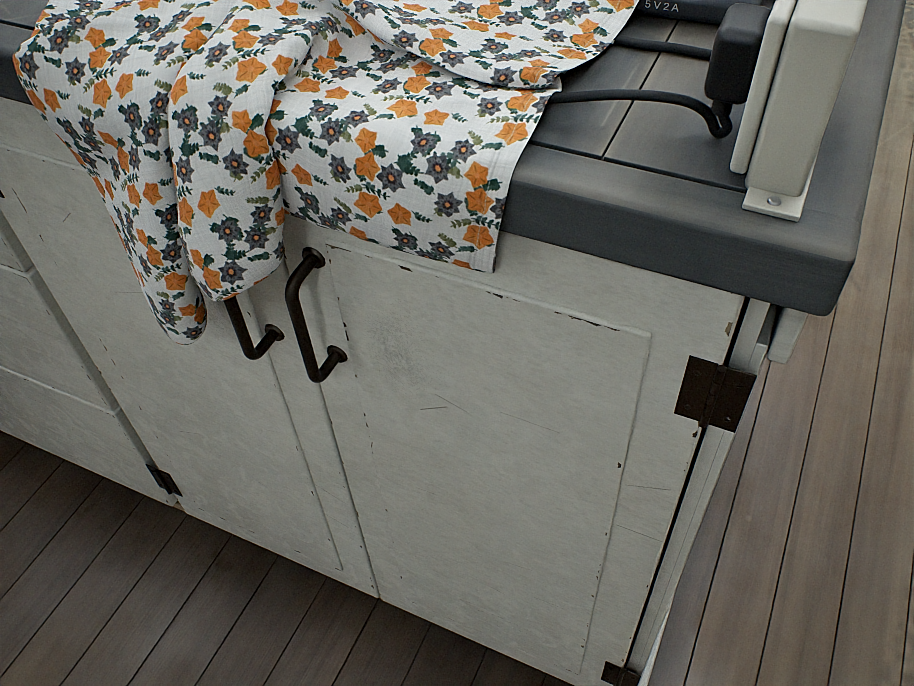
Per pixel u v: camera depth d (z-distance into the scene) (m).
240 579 1.224
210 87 0.480
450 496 0.760
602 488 0.635
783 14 0.349
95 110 0.522
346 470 0.829
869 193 1.753
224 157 0.484
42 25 0.547
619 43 0.513
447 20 0.515
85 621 1.191
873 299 1.546
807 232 0.391
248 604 1.197
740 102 0.408
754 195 0.405
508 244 0.491
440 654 1.135
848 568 1.192
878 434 1.344
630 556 0.702
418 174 0.451
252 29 0.493
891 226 1.680
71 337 0.907
